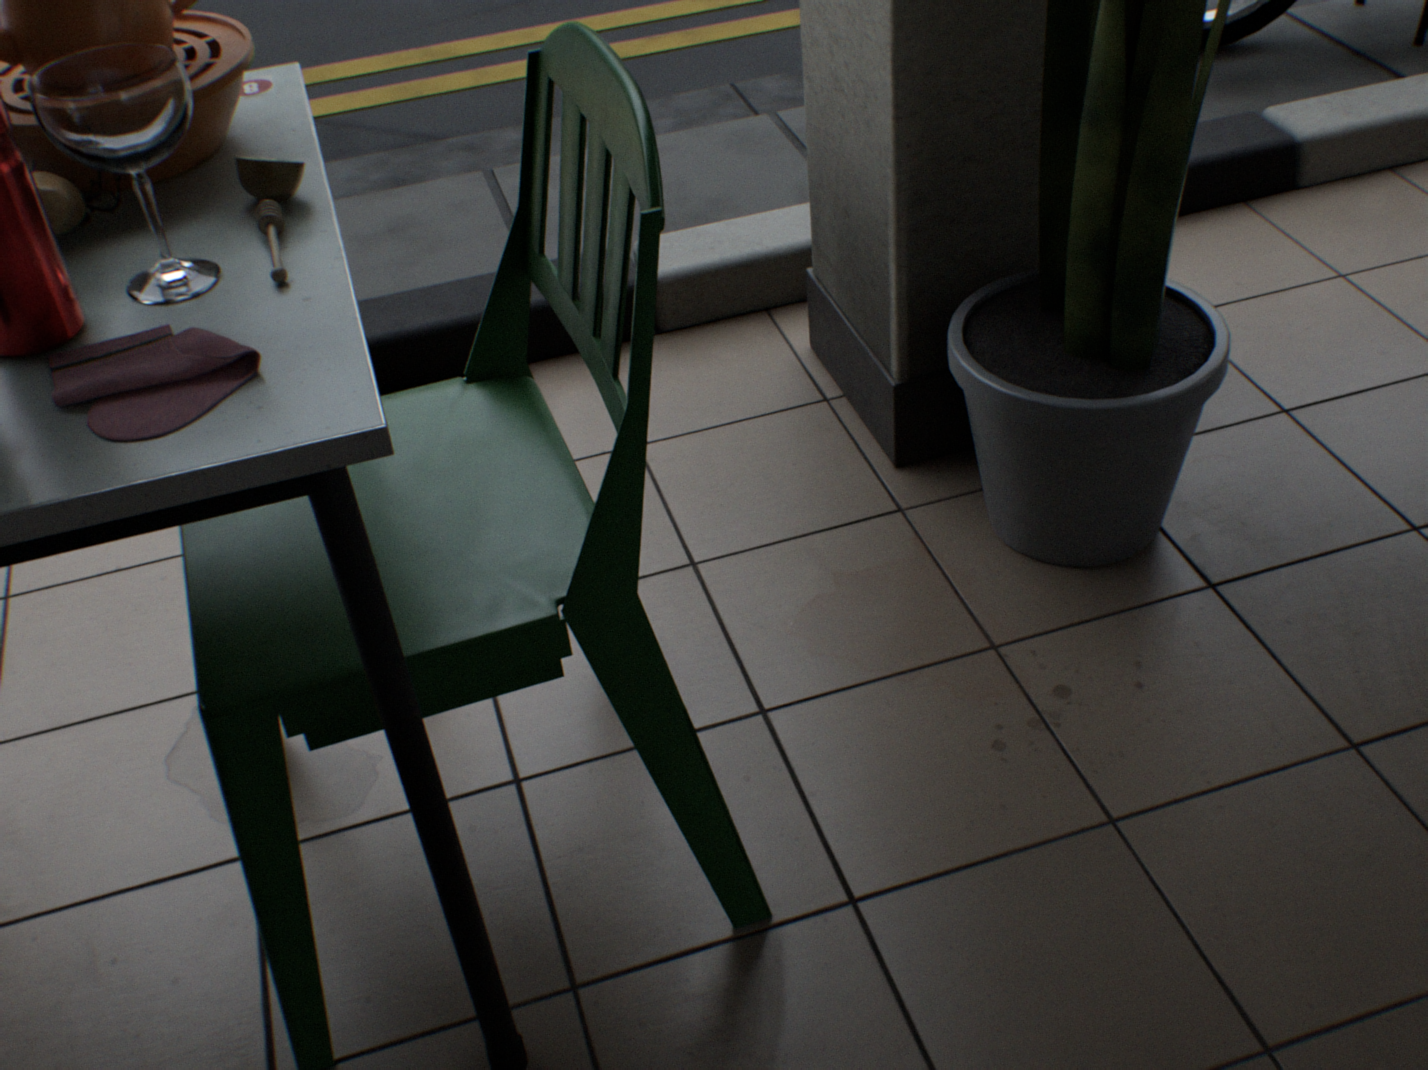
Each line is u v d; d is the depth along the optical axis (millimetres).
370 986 1576
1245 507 2083
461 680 1329
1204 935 1551
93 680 1977
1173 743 1757
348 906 1660
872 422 2257
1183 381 1818
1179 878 1609
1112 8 1592
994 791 1720
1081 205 1762
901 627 1944
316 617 1356
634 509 1300
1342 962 1515
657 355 2499
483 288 2507
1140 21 1618
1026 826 1678
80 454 1010
